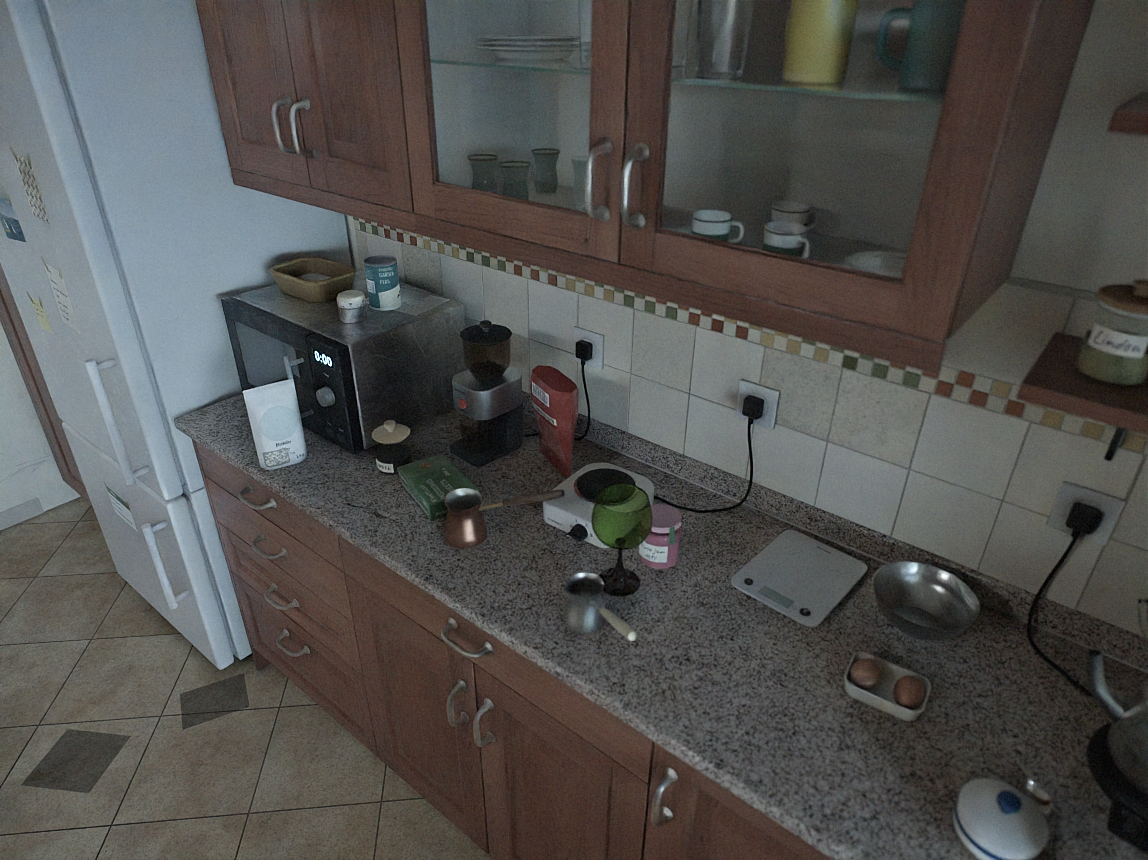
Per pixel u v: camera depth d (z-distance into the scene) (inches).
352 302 65.43
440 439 70.30
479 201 50.83
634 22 38.78
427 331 68.72
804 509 58.25
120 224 65.12
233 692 88.41
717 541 57.46
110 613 99.47
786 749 41.50
